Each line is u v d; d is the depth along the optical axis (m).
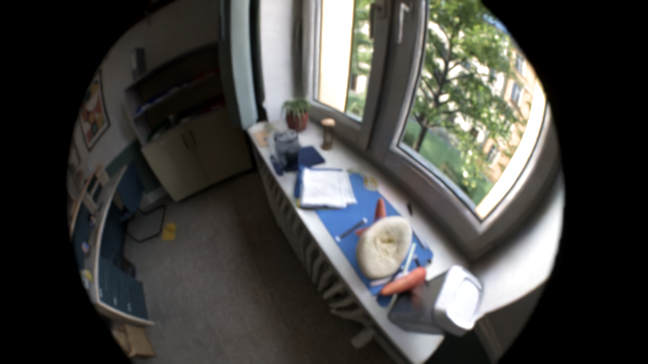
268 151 0.656
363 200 0.483
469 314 0.092
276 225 1.342
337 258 0.361
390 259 0.311
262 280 1.010
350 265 0.348
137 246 0.927
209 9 0.463
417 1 0.105
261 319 0.805
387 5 0.180
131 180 0.756
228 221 1.335
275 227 1.326
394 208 0.463
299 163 0.595
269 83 0.707
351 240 0.392
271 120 0.876
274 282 1.008
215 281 0.945
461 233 0.322
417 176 0.429
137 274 0.702
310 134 0.764
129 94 0.418
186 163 1.210
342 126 0.656
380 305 0.274
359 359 0.601
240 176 1.752
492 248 0.223
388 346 0.568
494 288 0.120
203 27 0.610
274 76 0.691
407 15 0.163
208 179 1.489
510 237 0.160
